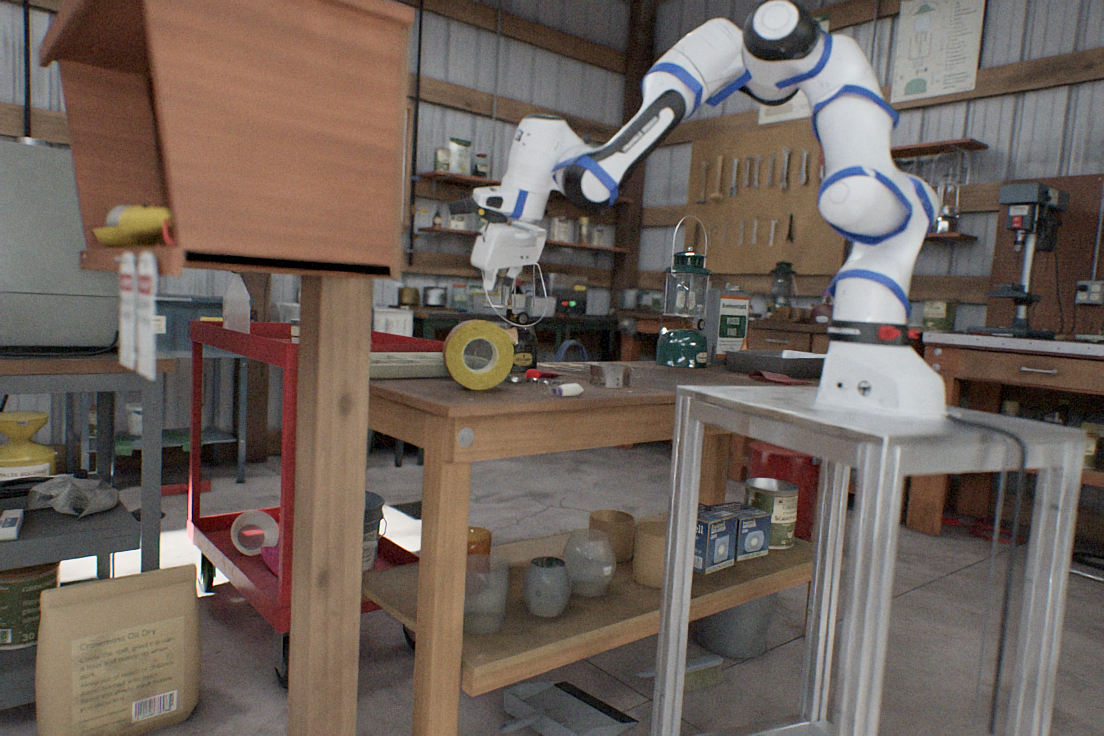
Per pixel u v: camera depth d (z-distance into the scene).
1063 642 2.409
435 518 1.368
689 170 5.424
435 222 4.674
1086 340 3.173
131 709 1.611
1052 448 1.112
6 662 1.678
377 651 2.073
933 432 1.022
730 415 1.263
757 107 4.978
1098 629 2.531
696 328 2.518
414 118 4.656
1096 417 3.441
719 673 2.065
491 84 4.974
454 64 4.786
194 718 1.713
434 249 4.844
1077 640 2.431
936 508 3.483
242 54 0.849
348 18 0.920
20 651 1.729
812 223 4.618
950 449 1.026
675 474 1.408
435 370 1.652
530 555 2.025
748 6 5.021
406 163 4.559
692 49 1.316
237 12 0.841
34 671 1.647
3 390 1.531
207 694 1.814
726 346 2.493
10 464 3.006
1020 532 3.640
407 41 0.972
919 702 1.977
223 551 2.267
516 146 1.333
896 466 0.986
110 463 2.172
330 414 1.234
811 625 1.590
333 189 0.932
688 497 1.405
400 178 0.987
